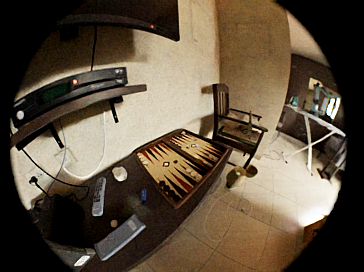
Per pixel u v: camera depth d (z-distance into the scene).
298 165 0.695
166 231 0.166
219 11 0.378
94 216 0.158
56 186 0.149
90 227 0.121
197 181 0.306
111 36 0.158
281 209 0.373
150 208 0.225
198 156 0.425
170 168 0.367
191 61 0.533
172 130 0.667
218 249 0.306
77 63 0.128
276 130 1.889
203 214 0.571
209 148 0.475
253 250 0.210
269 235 0.247
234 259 0.206
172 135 0.590
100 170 0.342
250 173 0.843
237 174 0.624
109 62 0.218
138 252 0.105
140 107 0.417
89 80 0.094
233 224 0.447
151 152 0.462
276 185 0.610
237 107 1.001
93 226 0.129
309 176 0.439
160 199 0.255
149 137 0.530
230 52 0.695
